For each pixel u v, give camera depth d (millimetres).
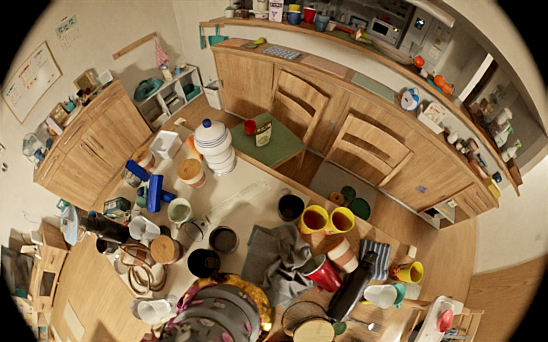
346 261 453
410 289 992
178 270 471
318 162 1555
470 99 1927
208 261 493
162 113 1776
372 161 884
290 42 1009
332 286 428
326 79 893
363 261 467
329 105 1063
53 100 474
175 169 653
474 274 898
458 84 1428
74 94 678
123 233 407
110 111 953
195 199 599
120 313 741
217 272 437
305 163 1541
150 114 1686
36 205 513
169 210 497
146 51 1142
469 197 734
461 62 1180
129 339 627
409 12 1088
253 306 382
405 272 406
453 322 676
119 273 417
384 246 542
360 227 584
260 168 681
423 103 798
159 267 466
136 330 702
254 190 630
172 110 1748
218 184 634
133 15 697
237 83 1313
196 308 261
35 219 489
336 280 436
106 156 1112
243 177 654
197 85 1914
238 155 705
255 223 573
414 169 1003
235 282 464
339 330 394
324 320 308
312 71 882
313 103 902
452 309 343
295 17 689
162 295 418
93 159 978
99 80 822
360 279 421
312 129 991
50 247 550
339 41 667
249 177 655
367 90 814
